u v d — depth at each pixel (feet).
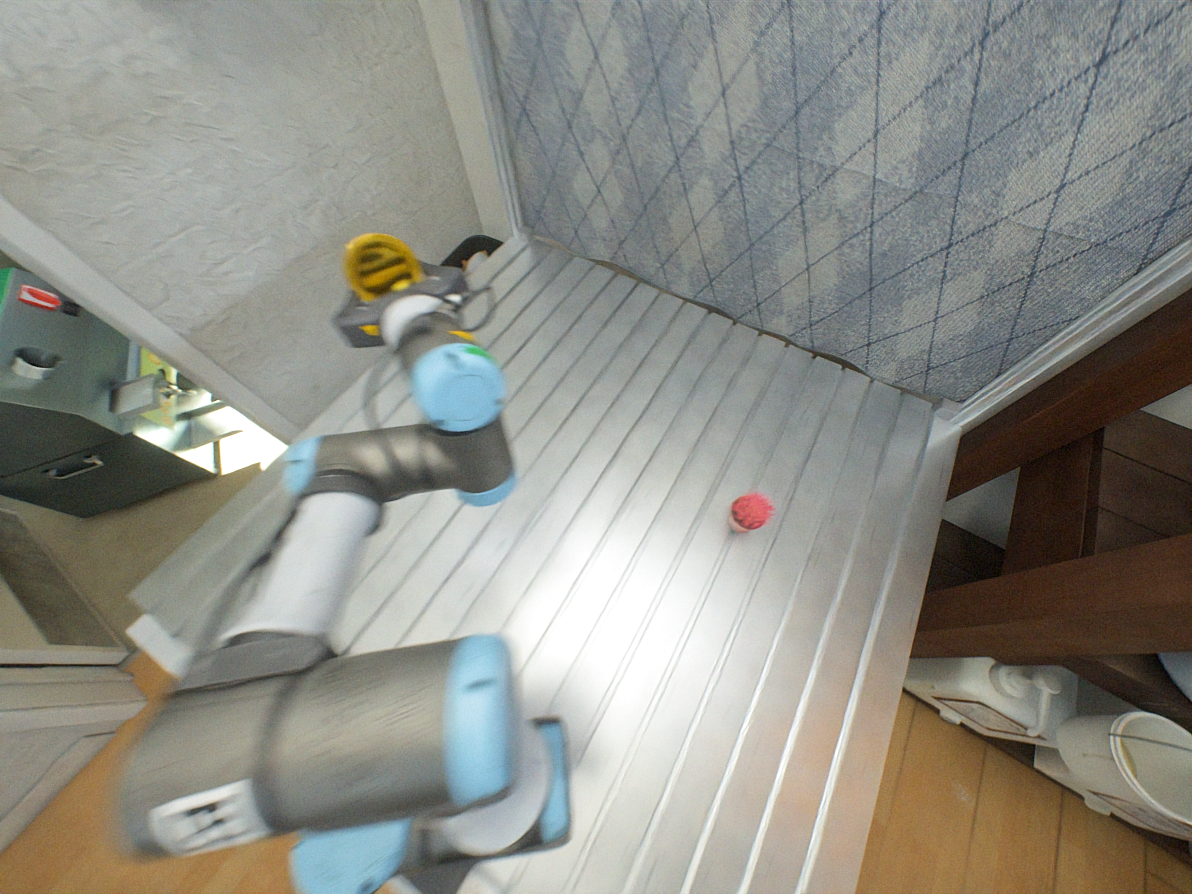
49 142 2.193
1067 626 1.948
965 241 1.990
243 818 0.623
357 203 3.684
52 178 2.254
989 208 1.856
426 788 0.644
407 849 1.145
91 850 3.672
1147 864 3.629
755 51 1.864
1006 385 2.271
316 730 0.651
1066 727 2.346
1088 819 3.768
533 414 2.679
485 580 2.193
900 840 3.702
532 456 2.527
